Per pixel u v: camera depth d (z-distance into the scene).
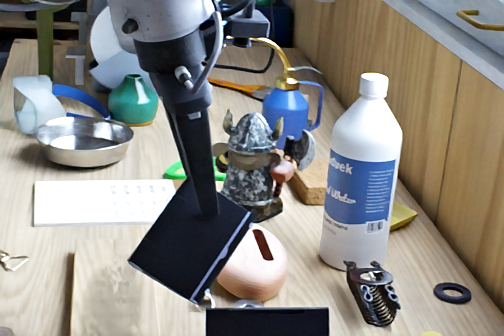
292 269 1.129
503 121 1.091
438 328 1.024
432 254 1.196
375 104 1.075
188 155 0.816
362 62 1.676
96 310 0.969
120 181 1.332
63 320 0.982
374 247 1.122
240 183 1.222
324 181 1.326
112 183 1.323
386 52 1.537
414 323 1.030
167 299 1.039
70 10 3.702
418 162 1.379
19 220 1.200
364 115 1.073
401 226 1.268
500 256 1.096
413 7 1.431
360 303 1.025
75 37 4.034
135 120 1.560
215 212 0.864
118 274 1.045
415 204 1.346
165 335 0.969
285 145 1.247
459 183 1.222
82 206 1.242
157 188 1.318
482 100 1.151
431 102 1.327
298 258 1.158
